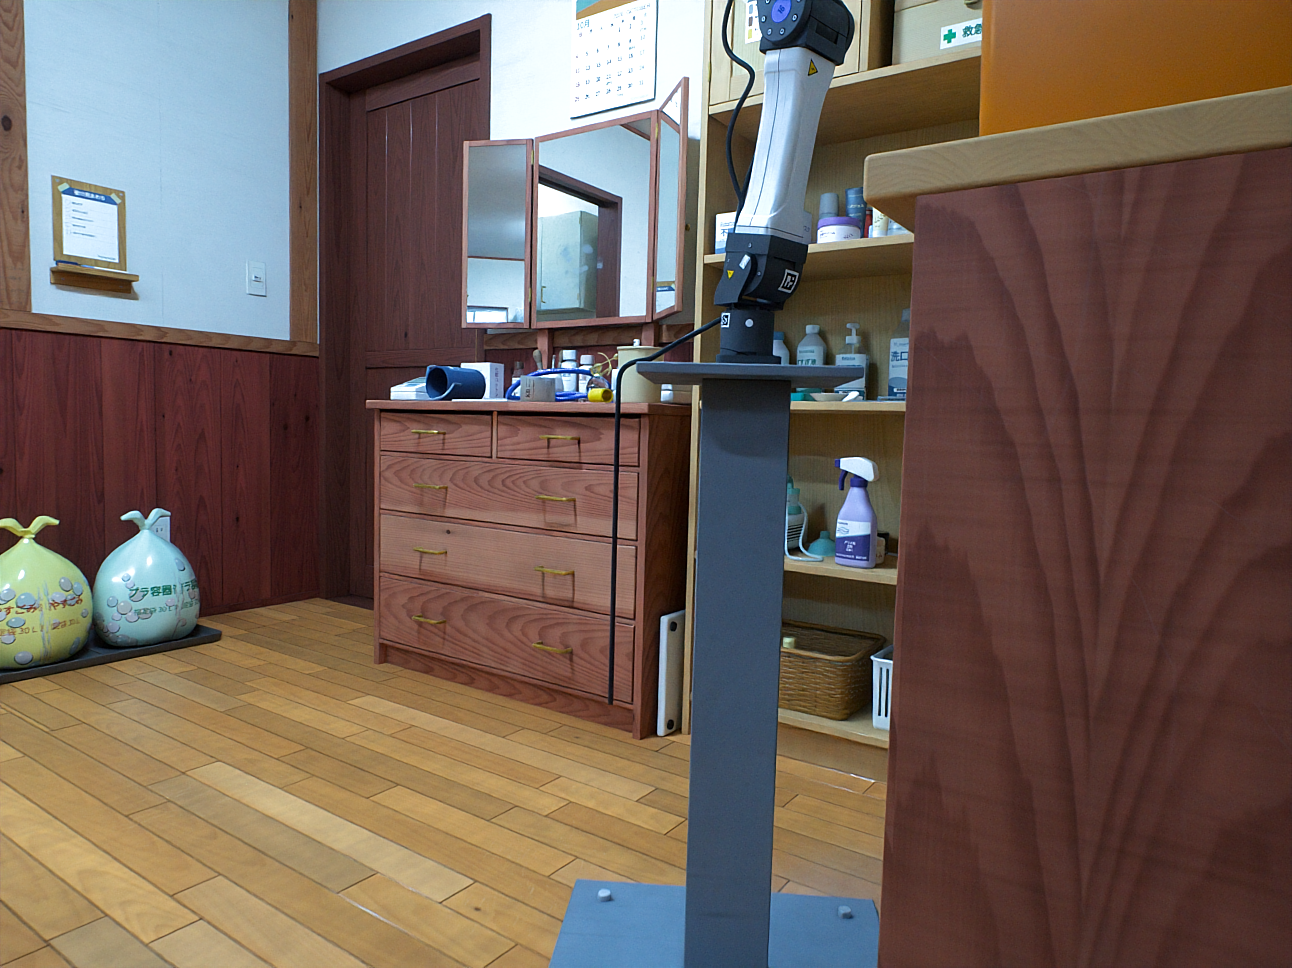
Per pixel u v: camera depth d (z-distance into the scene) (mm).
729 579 957
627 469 1878
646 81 2304
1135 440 387
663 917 1189
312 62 3118
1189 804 381
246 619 2906
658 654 1931
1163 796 387
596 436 1921
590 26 2404
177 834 1411
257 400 3033
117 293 2640
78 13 2504
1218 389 368
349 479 3312
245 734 1861
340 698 2117
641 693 1884
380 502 2382
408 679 2288
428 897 1247
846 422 2006
